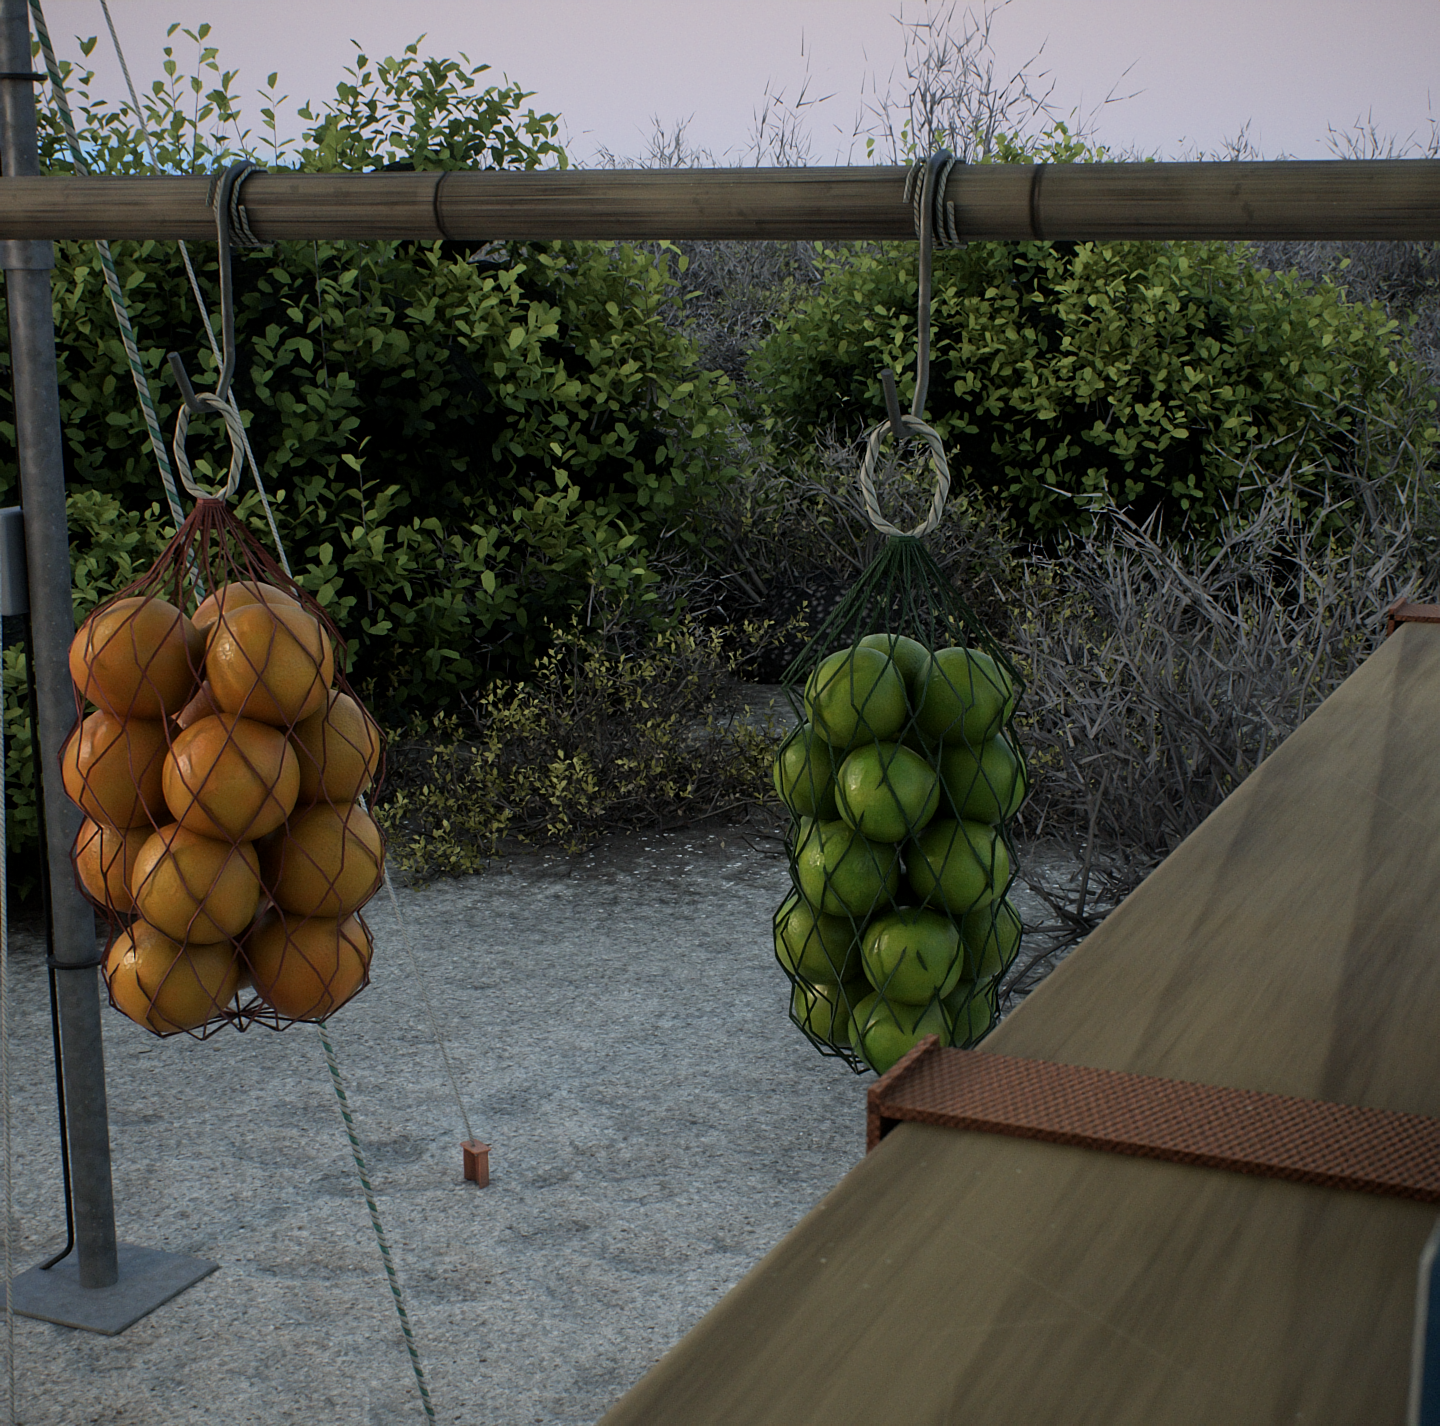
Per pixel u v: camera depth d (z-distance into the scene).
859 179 1.115
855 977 1.161
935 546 7.865
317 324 6.371
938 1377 0.205
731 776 5.906
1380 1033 0.293
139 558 5.792
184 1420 2.953
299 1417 2.960
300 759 1.281
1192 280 8.466
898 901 1.170
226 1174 3.724
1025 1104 0.265
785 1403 0.200
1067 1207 0.241
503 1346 3.148
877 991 1.134
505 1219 3.554
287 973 1.288
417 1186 3.676
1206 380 8.268
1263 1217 0.238
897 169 1.113
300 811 1.290
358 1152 2.224
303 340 6.340
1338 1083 0.276
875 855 1.102
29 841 4.820
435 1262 3.406
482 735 6.292
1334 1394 0.202
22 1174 3.725
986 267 8.816
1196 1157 0.251
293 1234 3.501
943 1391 0.203
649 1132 3.897
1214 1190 0.245
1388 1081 0.276
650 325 7.278
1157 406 8.012
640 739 5.782
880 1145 0.258
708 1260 3.411
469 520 7.039
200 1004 1.273
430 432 6.691
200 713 1.318
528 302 6.889
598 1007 4.526
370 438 6.814
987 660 1.104
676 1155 3.800
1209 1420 0.198
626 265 7.250
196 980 1.266
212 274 6.960
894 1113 0.265
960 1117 0.262
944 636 7.506
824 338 8.750
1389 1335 0.213
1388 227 1.023
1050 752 5.701
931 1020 1.118
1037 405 8.290
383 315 6.936
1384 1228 0.236
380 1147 3.834
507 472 7.342
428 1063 4.221
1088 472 8.053
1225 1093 0.269
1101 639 7.131
